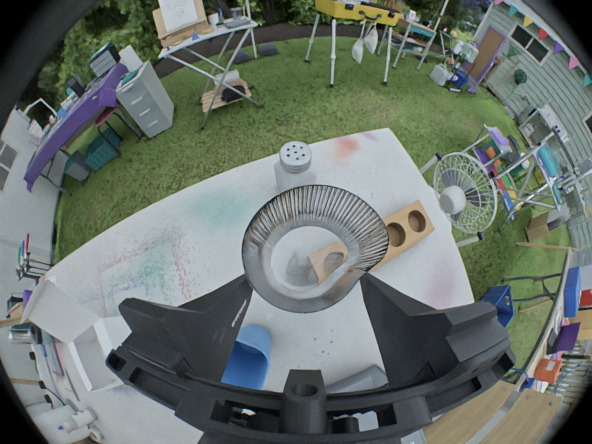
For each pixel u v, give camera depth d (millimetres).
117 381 163
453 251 273
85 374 109
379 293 88
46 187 829
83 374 107
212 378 63
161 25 514
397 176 318
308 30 2161
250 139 1254
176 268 261
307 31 2135
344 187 308
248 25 678
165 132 1315
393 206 298
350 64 1702
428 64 2000
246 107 1359
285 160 210
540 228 829
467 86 1932
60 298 104
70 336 123
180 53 2022
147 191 1146
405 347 59
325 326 240
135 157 1247
